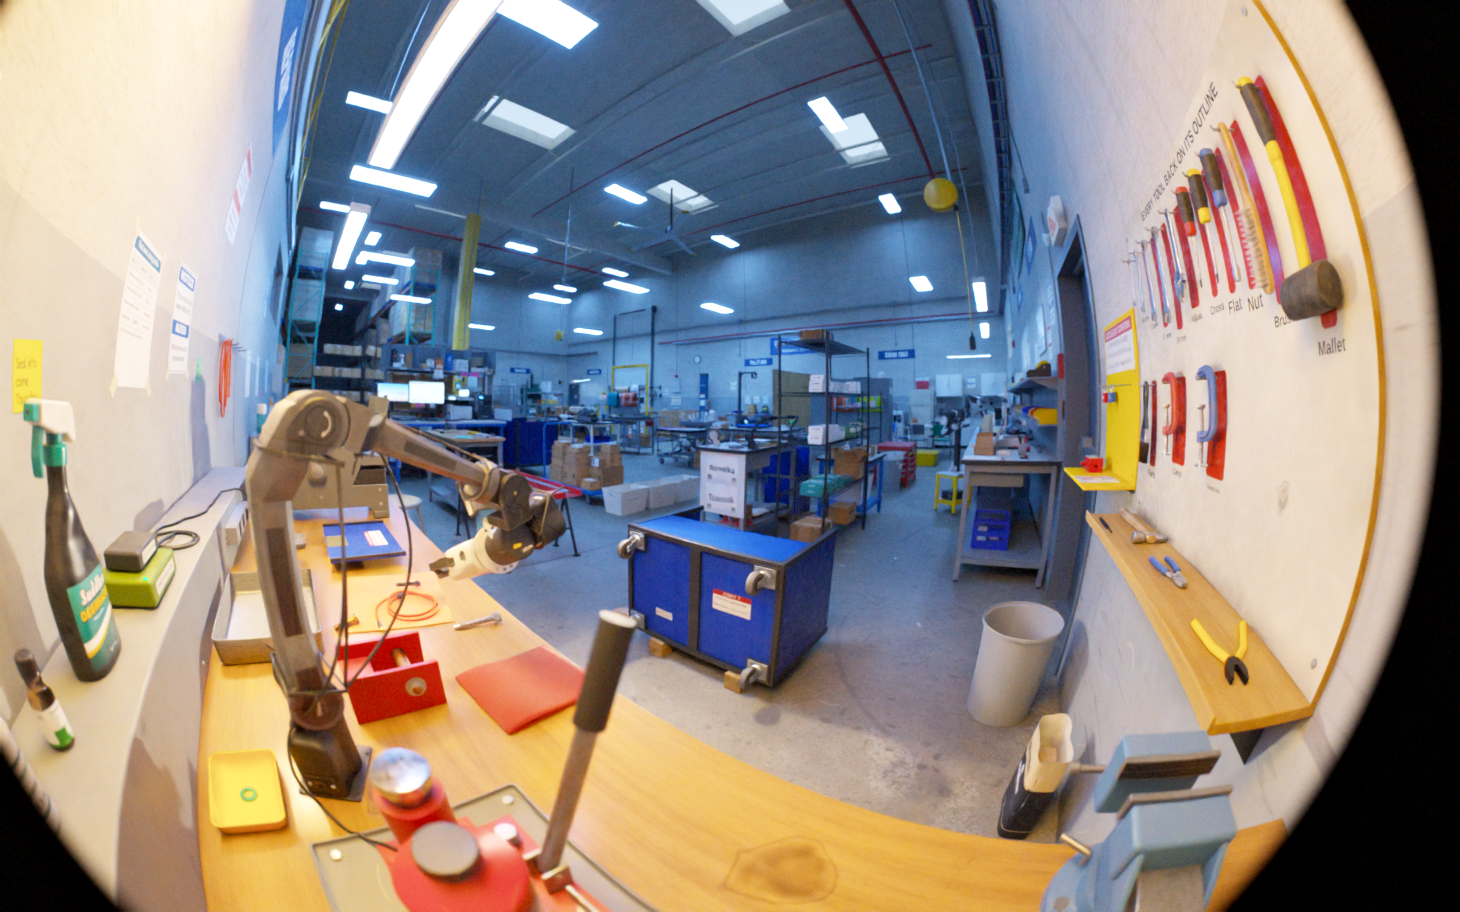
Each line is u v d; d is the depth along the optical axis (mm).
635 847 242
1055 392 2369
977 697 1130
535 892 120
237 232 1083
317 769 204
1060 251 1804
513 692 471
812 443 3337
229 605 440
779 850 230
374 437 360
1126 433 898
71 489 153
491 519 522
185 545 384
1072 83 859
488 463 503
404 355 6069
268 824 119
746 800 305
